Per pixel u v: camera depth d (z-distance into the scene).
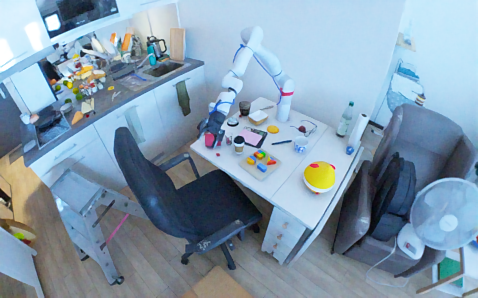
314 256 1.433
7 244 1.261
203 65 2.043
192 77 2.024
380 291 1.112
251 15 1.319
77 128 1.433
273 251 1.347
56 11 1.087
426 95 1.603
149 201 0.651
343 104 1.216
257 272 1.428
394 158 0.974
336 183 1.027
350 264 1.322
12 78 1.466
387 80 1.919
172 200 0.999
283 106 1.350
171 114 2.075
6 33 0.918
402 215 0.879
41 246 1.713
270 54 1.079
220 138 1.042
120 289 1.423
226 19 1.494
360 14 0.808
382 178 1.066
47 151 1.328
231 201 1.324
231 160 1.240
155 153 2.175
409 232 0.964
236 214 1.256
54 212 2.004
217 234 0.963
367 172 1.222
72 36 1.305
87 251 1.373
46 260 1.606
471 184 0.536
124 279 1.467
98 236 1.191
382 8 0.699
